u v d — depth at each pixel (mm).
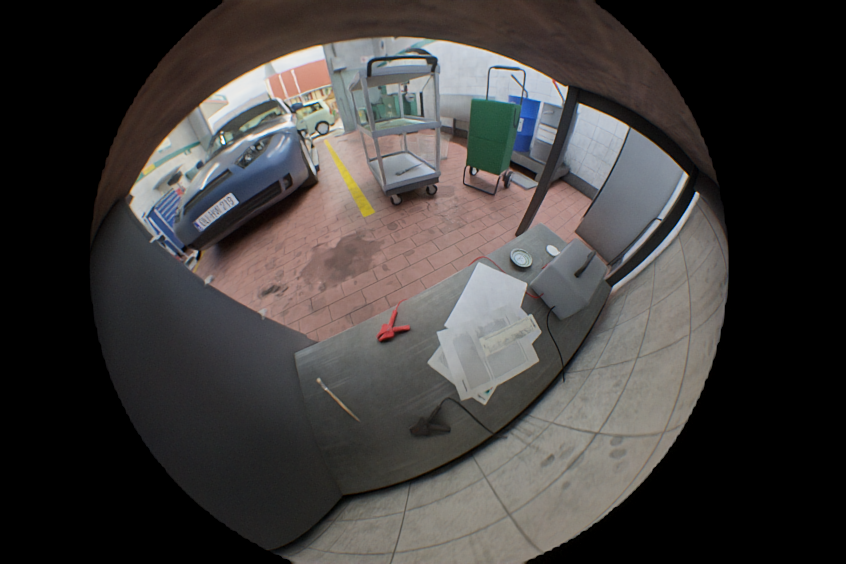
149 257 89
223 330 243
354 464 263
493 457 224
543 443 171
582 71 112
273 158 974
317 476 197
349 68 2908
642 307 208
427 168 1201
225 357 214
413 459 272
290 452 201
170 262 144
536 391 331
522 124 1208
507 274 577
